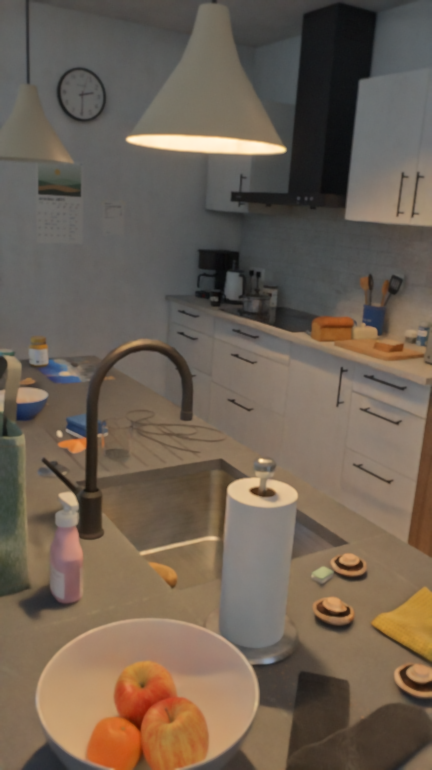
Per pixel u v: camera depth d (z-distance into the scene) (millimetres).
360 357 3059
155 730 721
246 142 1135
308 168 3775
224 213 4786
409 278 3556
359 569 1198
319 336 3338
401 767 791
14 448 1033
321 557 1261
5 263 4097
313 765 756
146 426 1934
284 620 997
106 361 1213
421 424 2824
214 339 4241
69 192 4183
